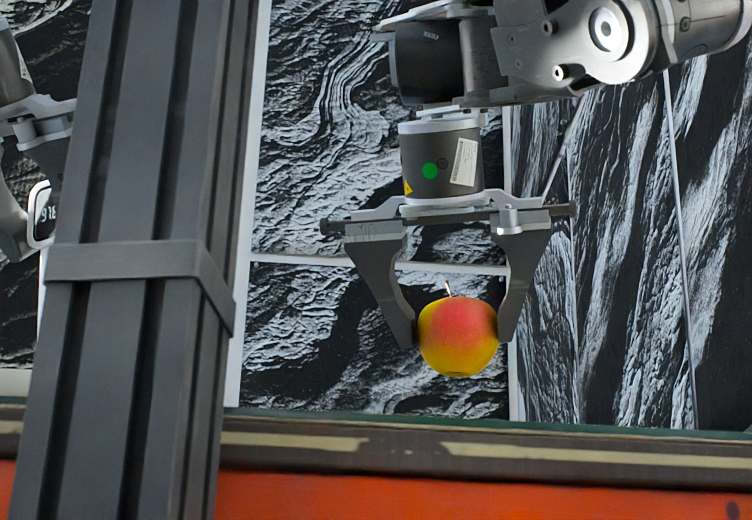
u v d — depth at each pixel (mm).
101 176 511
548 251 2251
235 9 558
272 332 2519
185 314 467
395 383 2490
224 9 537
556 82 670
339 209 2657
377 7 2918
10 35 787
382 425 537
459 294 2596
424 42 804
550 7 685
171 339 463
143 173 499
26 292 2505
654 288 1546
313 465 526
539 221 828
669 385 1454
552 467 534
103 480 441
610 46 627
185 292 471
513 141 2714
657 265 1540
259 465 526
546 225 826
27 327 2470
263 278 2573
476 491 532
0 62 775
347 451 529
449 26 807
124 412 452
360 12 2907
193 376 476
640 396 1578
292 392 2463
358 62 2842
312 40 2859
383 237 845
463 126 814
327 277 2587
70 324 479
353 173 2702
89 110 517
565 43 654
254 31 596
